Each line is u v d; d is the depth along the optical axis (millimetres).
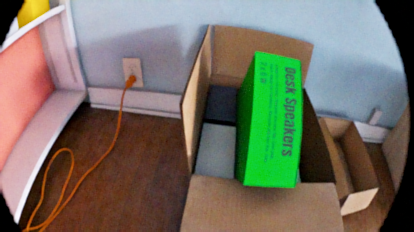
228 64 534
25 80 493
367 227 362
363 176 446
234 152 398
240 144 366
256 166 272
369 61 432
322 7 378
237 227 250
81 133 638
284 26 452
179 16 482
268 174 268
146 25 509
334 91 553
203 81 405
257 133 279
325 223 239
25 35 424
